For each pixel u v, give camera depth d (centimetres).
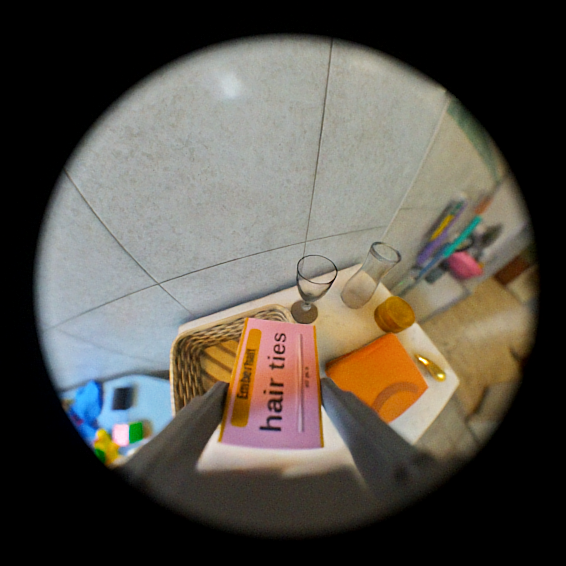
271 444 7.3
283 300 34.3
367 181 21.8
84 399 25.2
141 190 10.8
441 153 21.4
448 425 73.9
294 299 34.6
